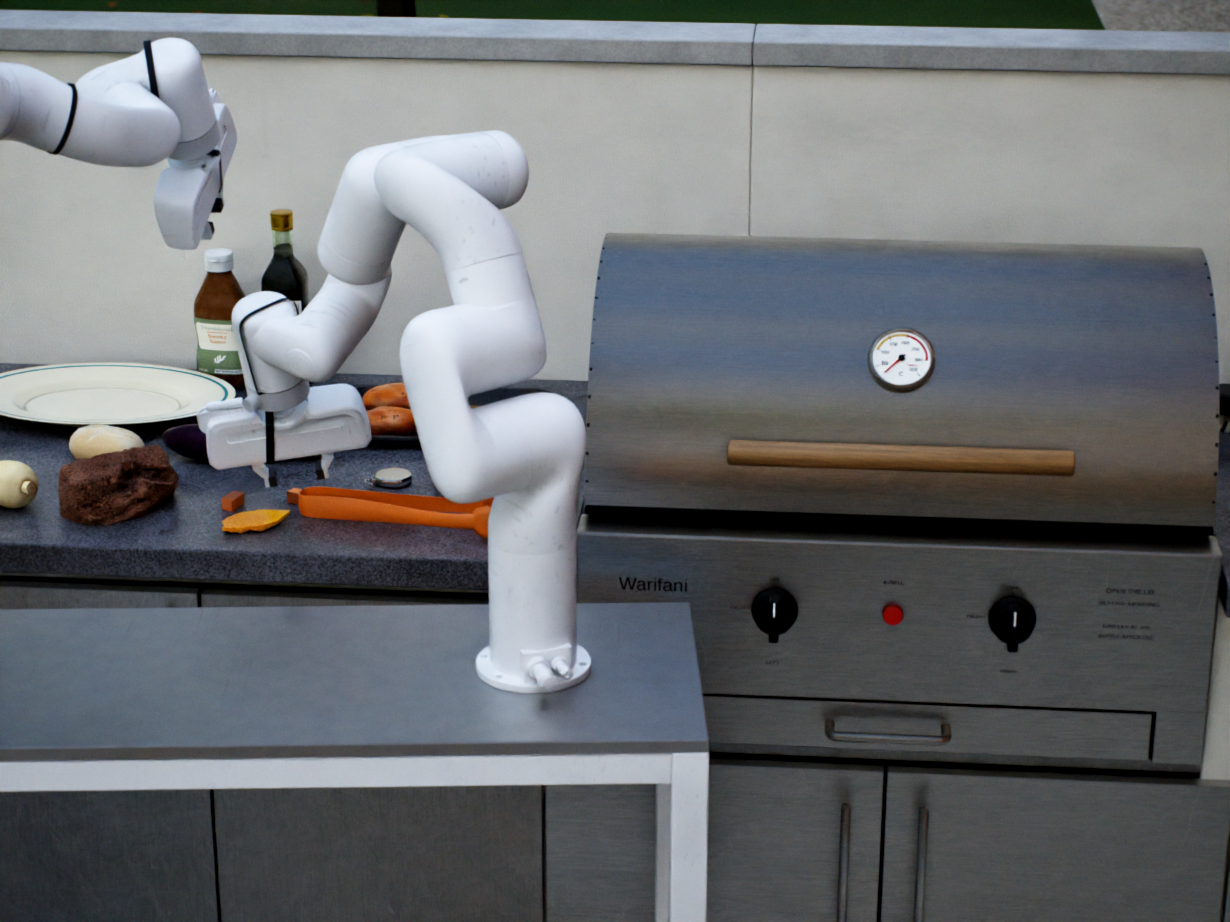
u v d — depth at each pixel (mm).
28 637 2820
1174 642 2968
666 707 2660
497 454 2569
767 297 3049
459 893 3183
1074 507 2970
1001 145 3420
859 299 3041
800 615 2998
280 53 3451
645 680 2720
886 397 2982
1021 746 3041
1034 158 3423
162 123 2820
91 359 3652
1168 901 3097
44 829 3204
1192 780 3049
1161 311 3007
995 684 3008
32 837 3209
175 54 2877
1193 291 3028
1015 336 2998
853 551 2962
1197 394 2955
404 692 2692
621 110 3450
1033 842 3084
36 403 3480
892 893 3128
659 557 2987
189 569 3026
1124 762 3061
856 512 2996
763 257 3110
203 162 2991
